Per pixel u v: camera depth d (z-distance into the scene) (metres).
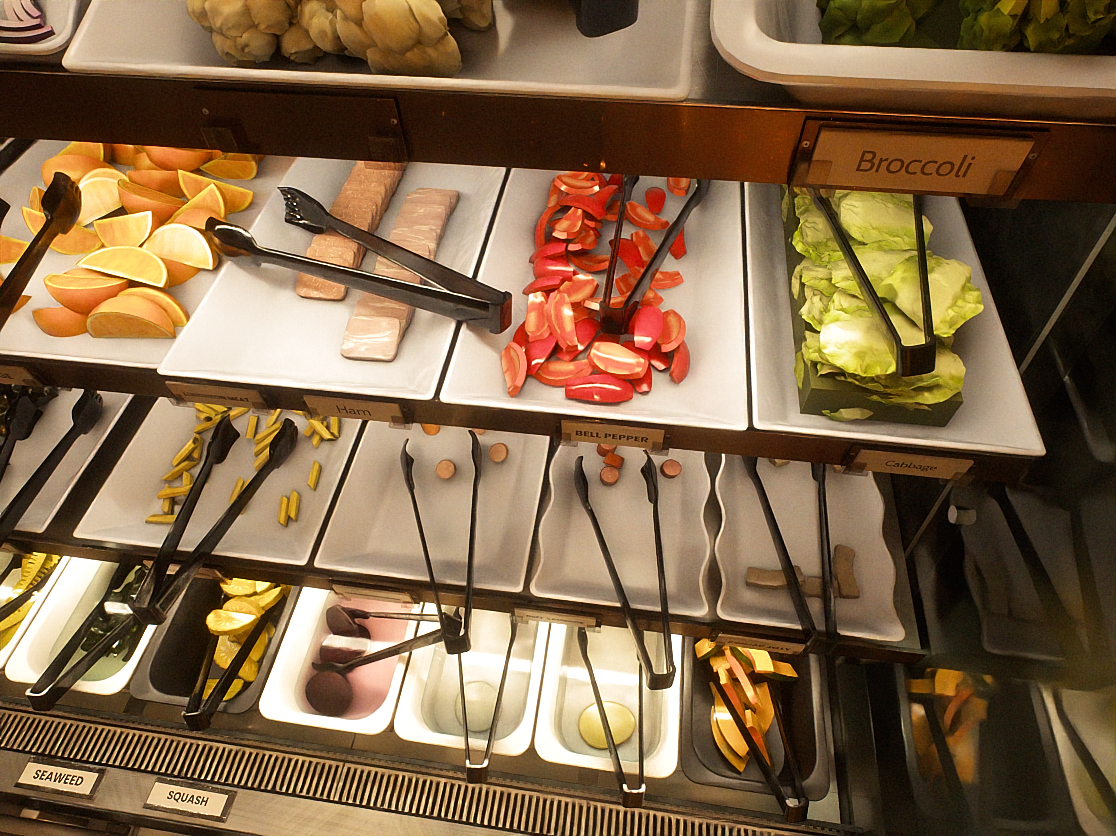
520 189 0.657
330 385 0.504
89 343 0.583
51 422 0.805
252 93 0.287
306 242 0.654
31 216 0.631
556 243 0.610
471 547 0.638
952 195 0.280
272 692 0.792
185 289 0.621
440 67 0.262
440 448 0.769
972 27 0.219
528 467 0.731
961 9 0.230
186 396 0.562
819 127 0.264
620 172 0.295
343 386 0.505
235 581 0.920
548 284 0.580
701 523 0.670
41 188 0.723
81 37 0.262
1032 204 0.519
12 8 0.315
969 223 0.618
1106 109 0.243
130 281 0.603
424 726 0.788
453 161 0.302
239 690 0.877
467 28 0.299
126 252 0.597
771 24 0.243
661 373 0.547
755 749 0.737
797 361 0.527
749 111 0.266
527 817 0.907
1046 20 0.209
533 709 0.773
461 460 0.759
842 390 0.492
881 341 0.465
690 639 0.818
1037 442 0.457
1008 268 0.544
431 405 0.533
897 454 0.493
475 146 0.295
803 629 0.595
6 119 0.318
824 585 0.630
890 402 0.491
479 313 0.515
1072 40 0.210
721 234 0.615
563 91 0.237
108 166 0.722
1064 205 0.479
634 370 0.520
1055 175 0.269
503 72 0.288
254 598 0.906
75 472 0.761
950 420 0.512
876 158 0.268
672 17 0.252
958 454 0.490
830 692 0.868
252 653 0.884
